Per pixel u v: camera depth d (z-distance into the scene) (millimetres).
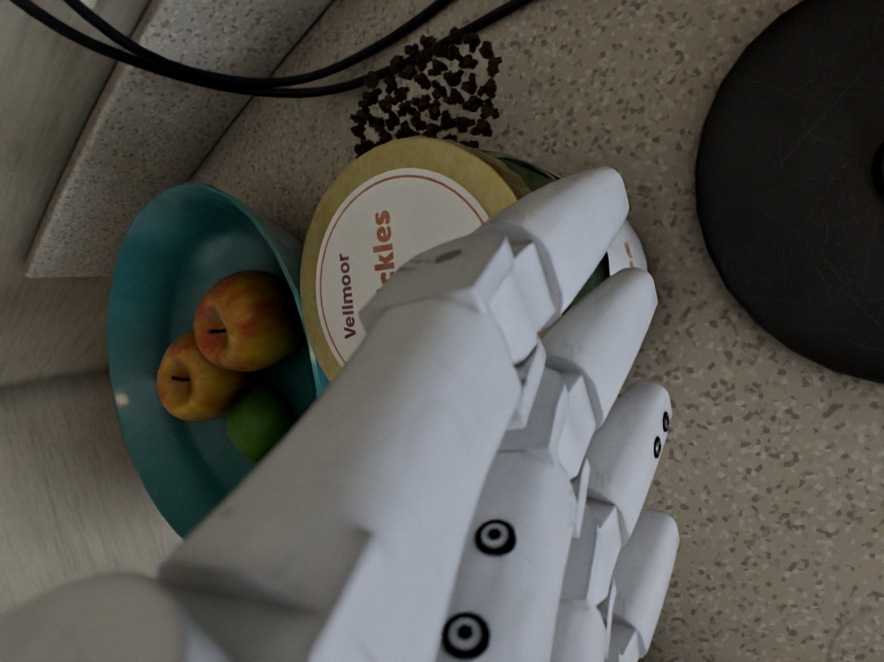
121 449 795
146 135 353
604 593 62
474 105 213
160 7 264
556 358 63
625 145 226
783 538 201
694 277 215
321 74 303
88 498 721
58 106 310
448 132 278
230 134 391
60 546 659
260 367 319
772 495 203
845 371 175
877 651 179
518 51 250
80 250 445
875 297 164
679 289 219
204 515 356
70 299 556
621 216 68
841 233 168
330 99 326
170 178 413
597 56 228
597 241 60
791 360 196
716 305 211
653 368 229
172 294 392
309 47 333
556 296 53
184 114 352
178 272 383
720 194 192
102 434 781
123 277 363
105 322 655
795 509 198
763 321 190
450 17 270
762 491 205
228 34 303
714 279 210
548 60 242
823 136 168
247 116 377
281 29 319
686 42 205
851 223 166
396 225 131
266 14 301
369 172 134
